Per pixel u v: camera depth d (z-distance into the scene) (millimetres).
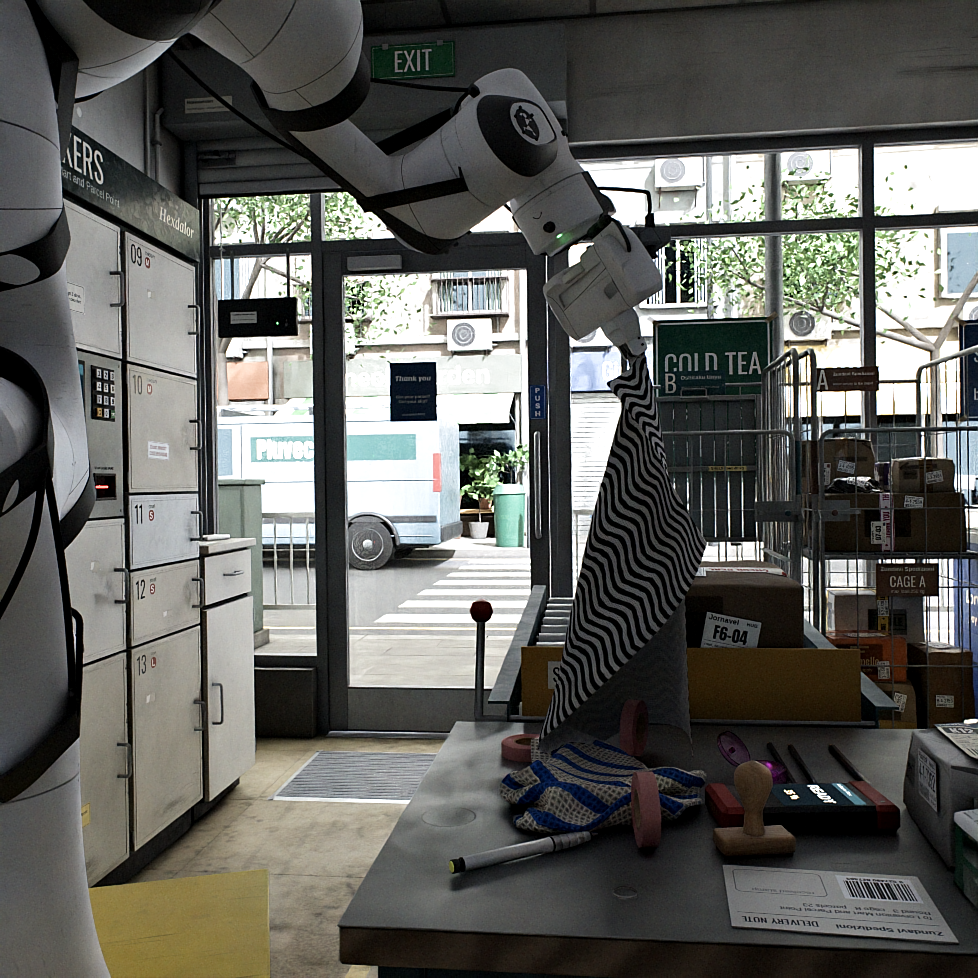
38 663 536
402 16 3886
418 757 3741
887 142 3835
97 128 3339
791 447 3075
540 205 946
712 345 3942
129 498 2518
